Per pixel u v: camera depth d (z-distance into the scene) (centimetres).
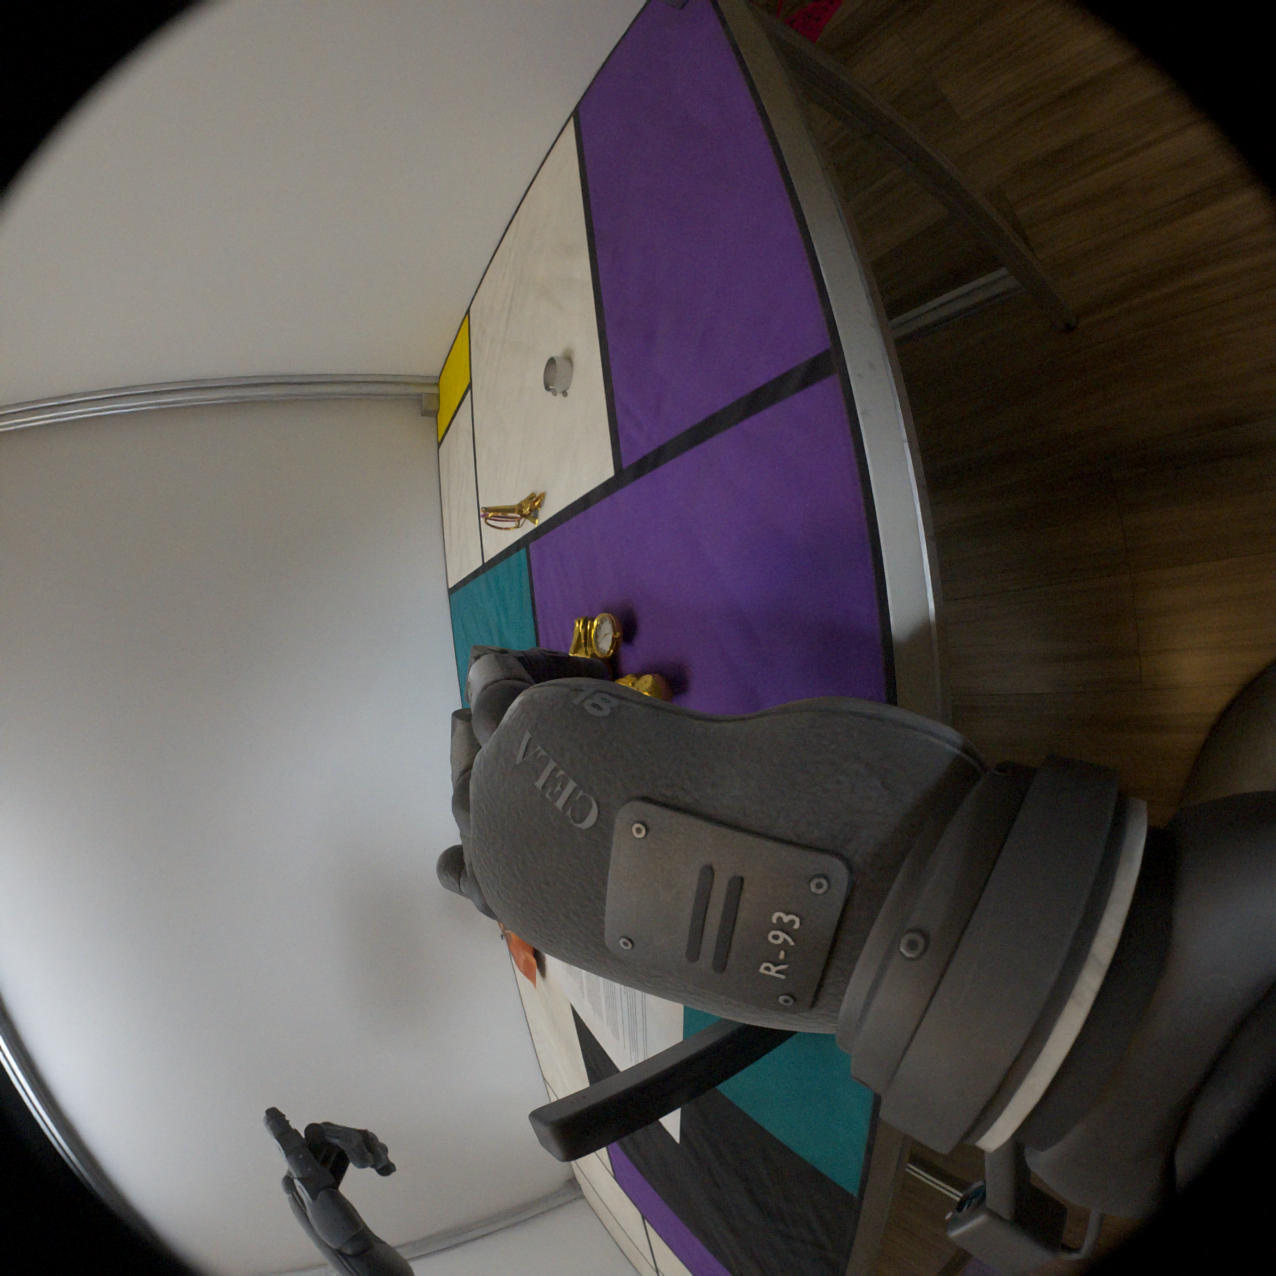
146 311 38.2
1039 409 67.2
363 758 70.2
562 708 10.1
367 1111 62.7
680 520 26.5
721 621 24.7
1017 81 47.9
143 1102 42.6
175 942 52.1
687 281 23.2
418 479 76.0
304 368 62.3
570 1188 77.1
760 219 18.5
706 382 23.3
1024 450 71.0
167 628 56.1
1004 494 75.6
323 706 67.7
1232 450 42.2
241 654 61.8
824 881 7.0
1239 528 43.4
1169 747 54.8
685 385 24.7
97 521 50.1
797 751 7.9
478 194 39.1
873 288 20.4
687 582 26.6
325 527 68.6
